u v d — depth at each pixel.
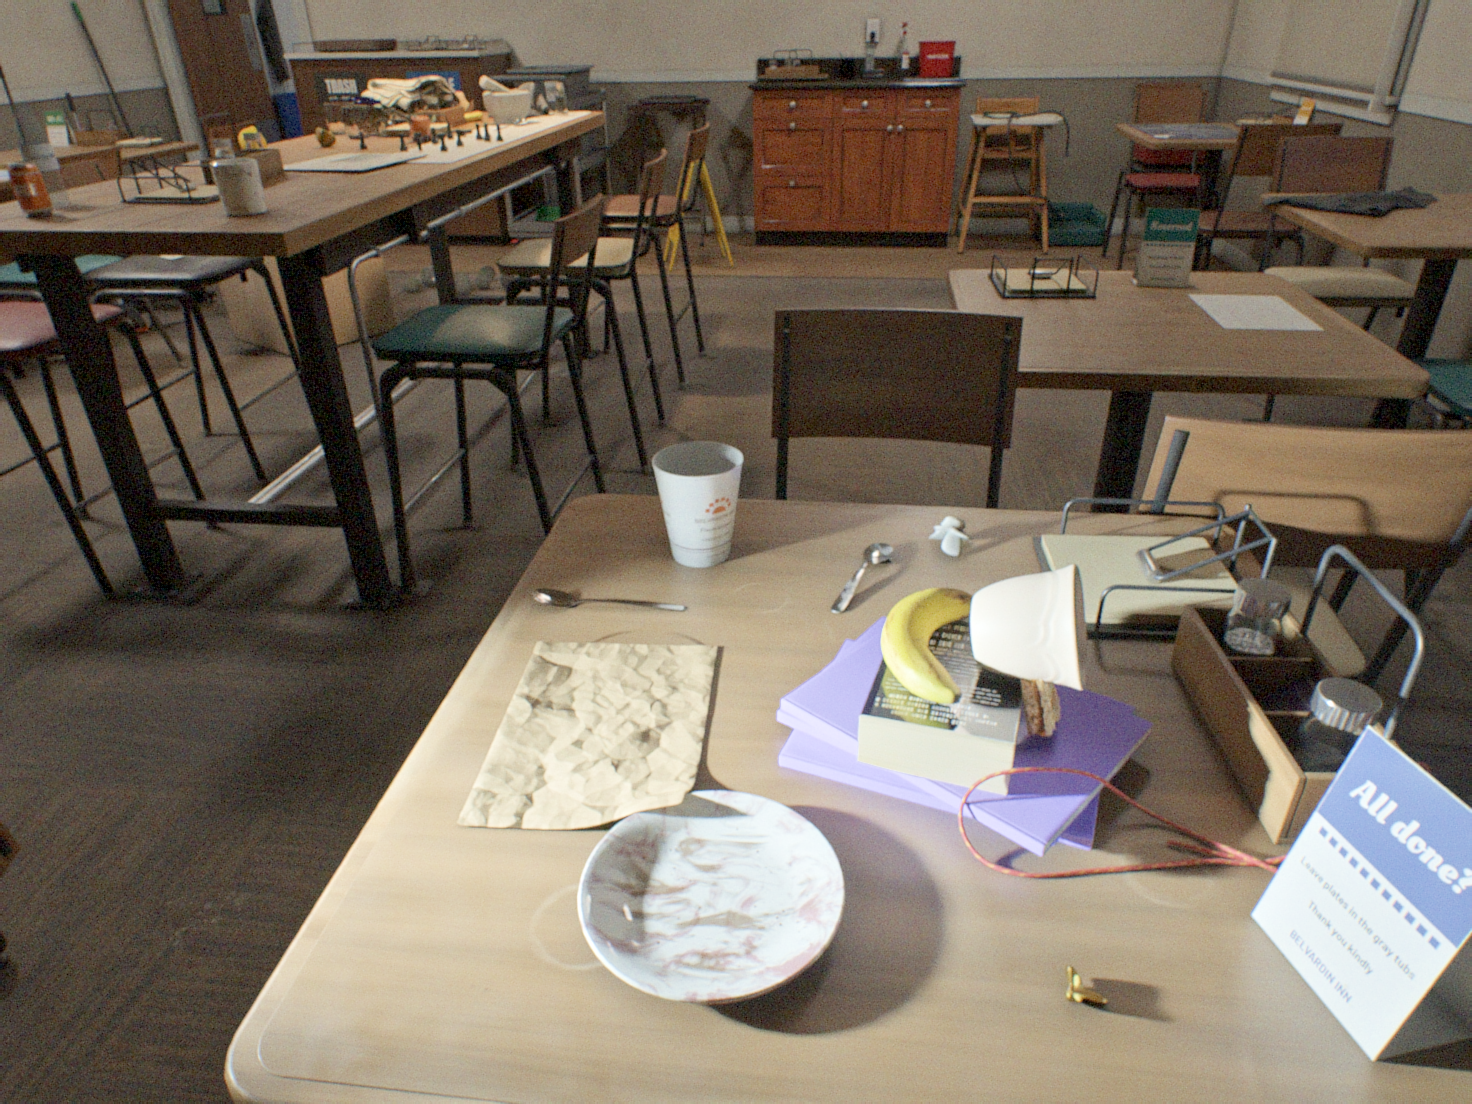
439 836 0.681
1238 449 1.052
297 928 1.530
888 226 5.731
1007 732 0.656
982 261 5.489
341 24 6.011
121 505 2.326
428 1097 0.518
